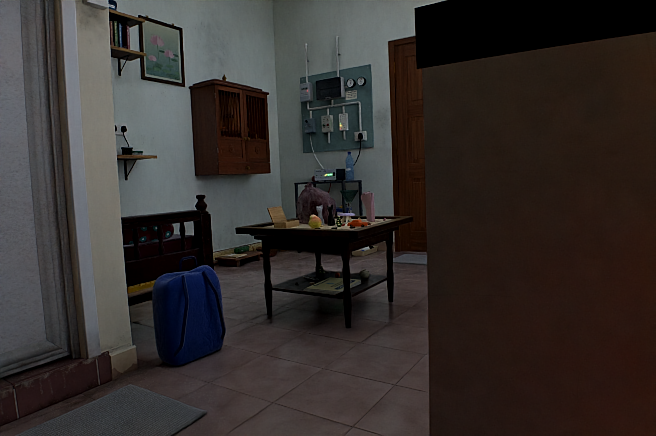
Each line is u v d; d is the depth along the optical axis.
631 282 0.362
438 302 0.459
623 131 0.356
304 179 4.906
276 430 1.304
